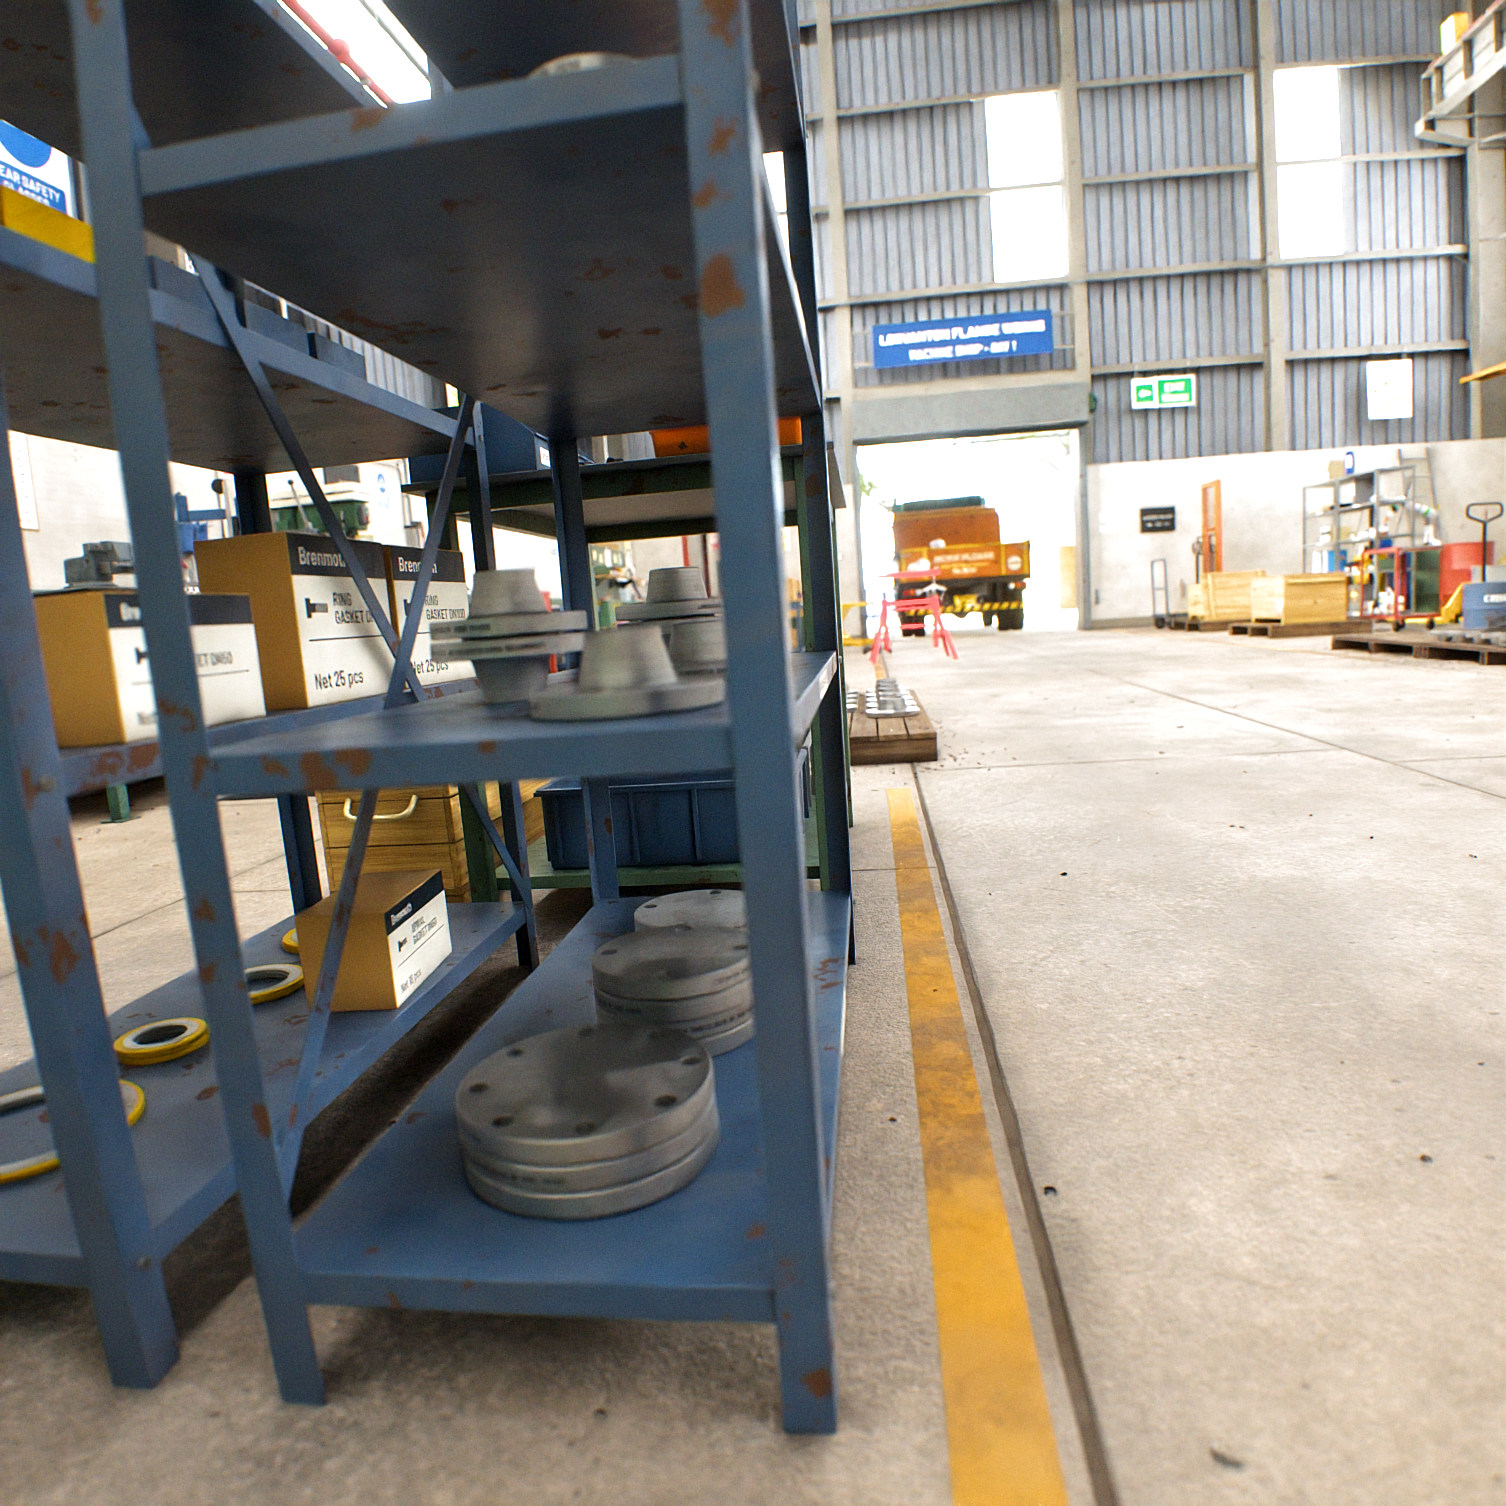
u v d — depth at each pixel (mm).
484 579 929
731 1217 767
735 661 608
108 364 628
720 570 601
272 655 1105
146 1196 842
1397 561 9216
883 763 3669
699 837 1850
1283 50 13325
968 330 14056
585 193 674
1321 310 13840
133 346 624
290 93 1186
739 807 623
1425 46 13067
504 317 934
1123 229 14014
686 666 1042
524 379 1176
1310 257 13551
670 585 1367
